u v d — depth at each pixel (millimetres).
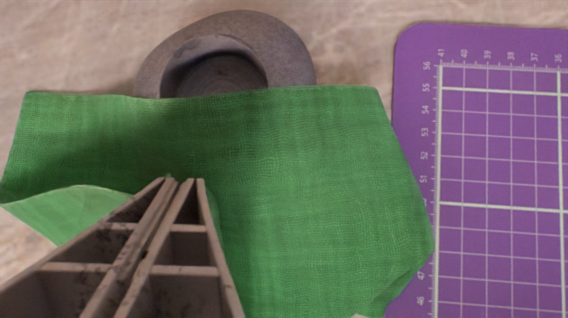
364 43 204
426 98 195
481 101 194
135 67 206
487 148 191
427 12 205
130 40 208
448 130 193
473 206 187
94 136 198
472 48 198
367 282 172
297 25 206
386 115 186
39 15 212
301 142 167
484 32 199
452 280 183
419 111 194
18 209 168
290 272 175
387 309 182
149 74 171
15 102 205
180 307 80
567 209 186
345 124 175
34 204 164
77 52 208
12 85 207
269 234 173
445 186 189
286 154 165
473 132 192
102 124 197
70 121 201
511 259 183
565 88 194
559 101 193
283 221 171
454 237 186
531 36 198
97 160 197
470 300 182
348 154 173
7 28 211
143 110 168
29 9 212
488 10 204
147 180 189
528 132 191
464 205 188
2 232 196
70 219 166
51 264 78
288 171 167
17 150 199
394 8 206
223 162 162
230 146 161
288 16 207
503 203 187
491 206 187
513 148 190
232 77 186
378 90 200
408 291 183
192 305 80
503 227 186
